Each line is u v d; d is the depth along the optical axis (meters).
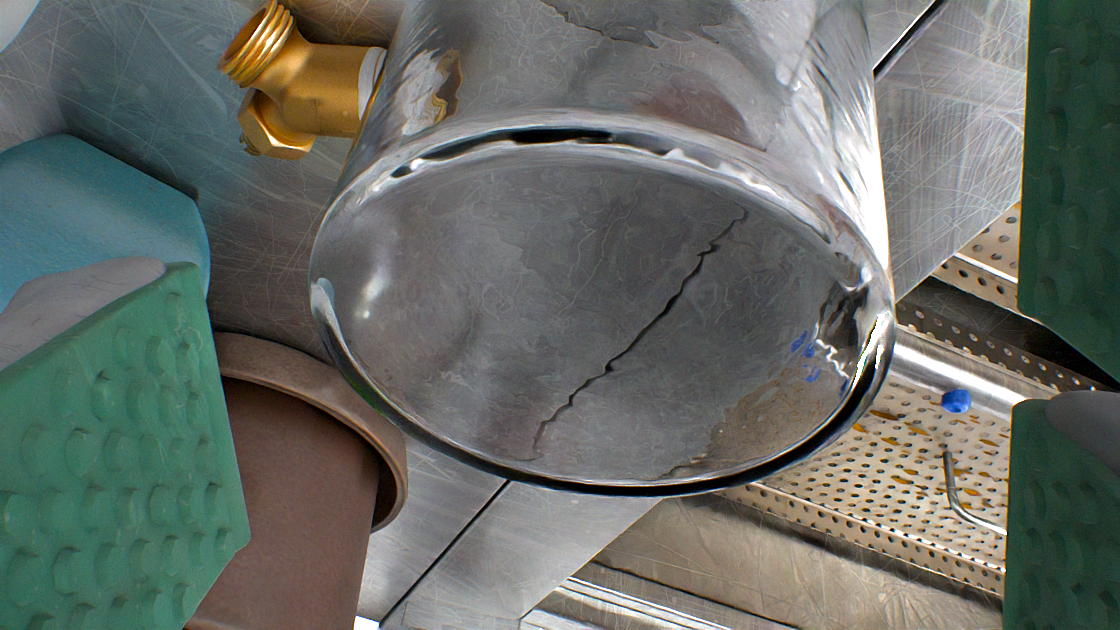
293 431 0.436
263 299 0.430
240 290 0.427
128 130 0.365
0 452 0.060
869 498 0.746
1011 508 0.089
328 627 0.416
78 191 0.345
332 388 0.446
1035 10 0.077
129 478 0.076
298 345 0.451
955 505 0.663
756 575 0.722
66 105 0.360
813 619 0.721
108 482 0.073
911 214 0.347
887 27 0.295
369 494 0.466
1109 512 0.073
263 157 0.367
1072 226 0.073
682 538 0.713
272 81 0.309
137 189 0.365
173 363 0.083
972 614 0.783
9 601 0.061
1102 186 0.070
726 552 0.722
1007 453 0.682
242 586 0.389
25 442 0.063
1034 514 0.084
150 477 0.079
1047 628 0.084
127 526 0.075
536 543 0.564
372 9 0.313
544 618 0.638
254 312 0.437
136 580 0.076
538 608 0.634
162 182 0.383
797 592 0.728
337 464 0.445
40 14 0.331
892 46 0.299
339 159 0.363
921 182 0.336
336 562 0.428
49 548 0.065
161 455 0.079
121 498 0.074
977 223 0.346
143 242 0.349
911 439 0.685
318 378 0.444
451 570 0.603
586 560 0.571
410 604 0.642
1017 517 0.089
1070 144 0.074
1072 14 0.072
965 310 0.755
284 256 0.407
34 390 0.065
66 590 0.066
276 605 0.394
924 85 0.308
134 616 0.074
